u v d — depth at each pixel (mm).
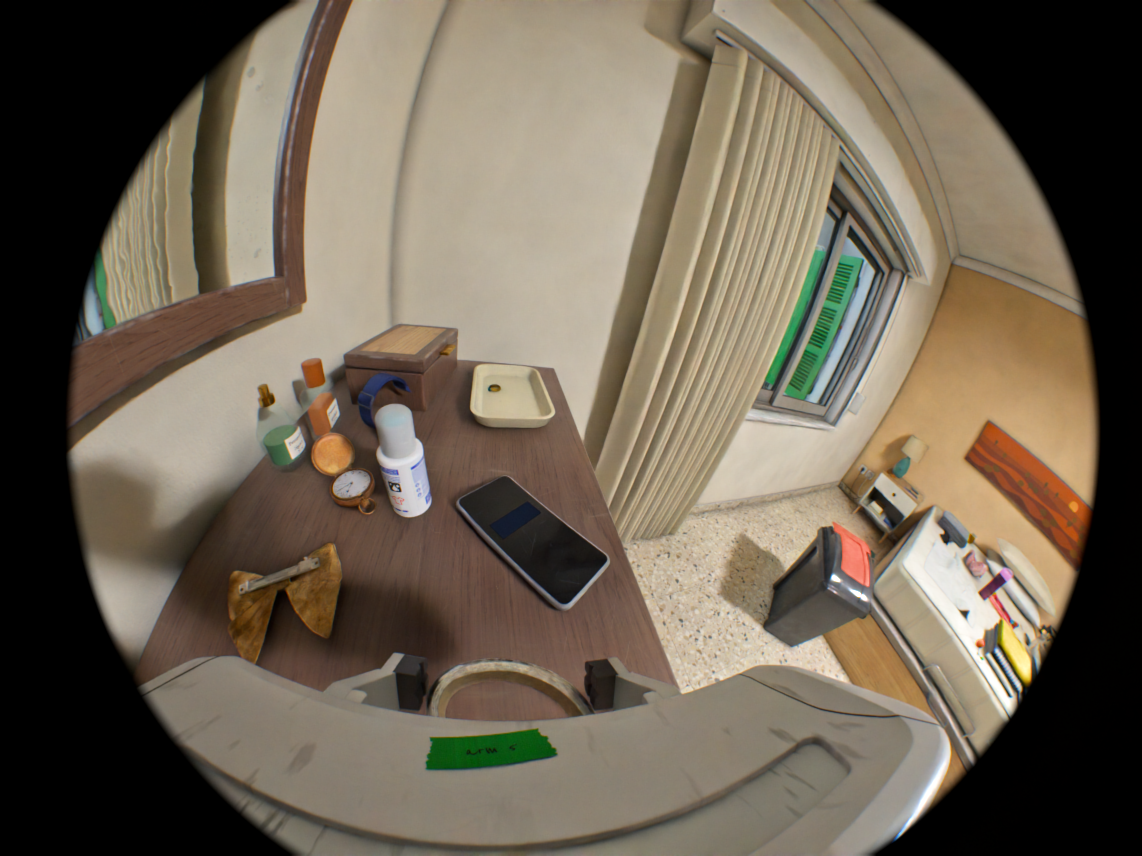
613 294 748
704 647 853
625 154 520
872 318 1132
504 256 622
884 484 1551
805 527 1599
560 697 86
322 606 126
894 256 835
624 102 427
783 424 1313
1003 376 664
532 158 490
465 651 147
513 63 319
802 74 258
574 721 50
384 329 593
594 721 50
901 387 1618
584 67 353
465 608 174
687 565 1213
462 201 514
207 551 101
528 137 454
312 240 245
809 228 586
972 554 581
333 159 209
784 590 1008
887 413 1767
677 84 397
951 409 1145
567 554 230
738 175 484
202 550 98
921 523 1053
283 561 140
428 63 264
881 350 1176
